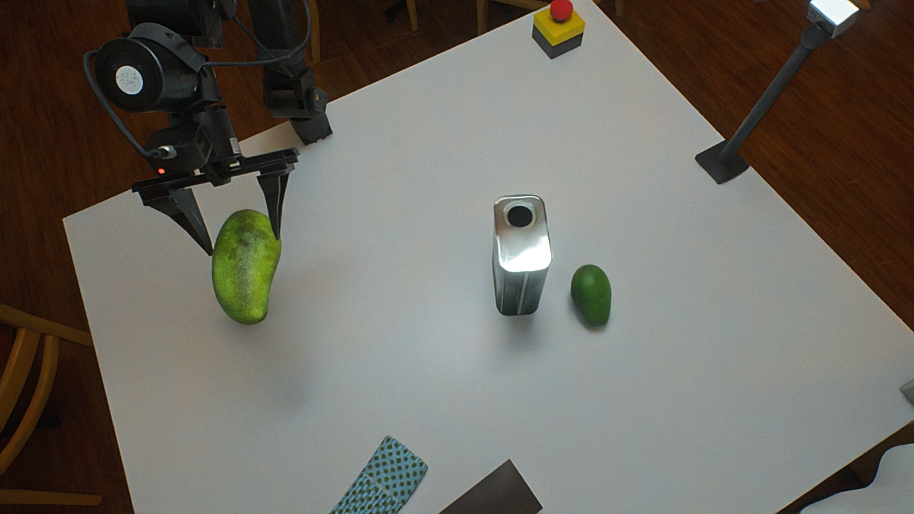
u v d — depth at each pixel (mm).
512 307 722
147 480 686
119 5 2384
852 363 711
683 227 806
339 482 675
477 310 764
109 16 2357
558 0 913
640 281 772
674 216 815
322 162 886
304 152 896
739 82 2054
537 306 744
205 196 867
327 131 900
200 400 726
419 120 915
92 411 1624
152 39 464
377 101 937
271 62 561
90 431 1599
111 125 2096
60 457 1571
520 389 714
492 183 854
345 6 2326
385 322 762
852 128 1942
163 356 755
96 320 783
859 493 612
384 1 2329
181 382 738
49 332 1364
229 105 2115
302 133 880
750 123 746
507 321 755
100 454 1569
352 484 671
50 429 1607
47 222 1917
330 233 828
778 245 787
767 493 650
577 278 725
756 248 787
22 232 1904
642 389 707
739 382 706
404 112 924
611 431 687
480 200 842
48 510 1512
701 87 2052
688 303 755
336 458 687
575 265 787
